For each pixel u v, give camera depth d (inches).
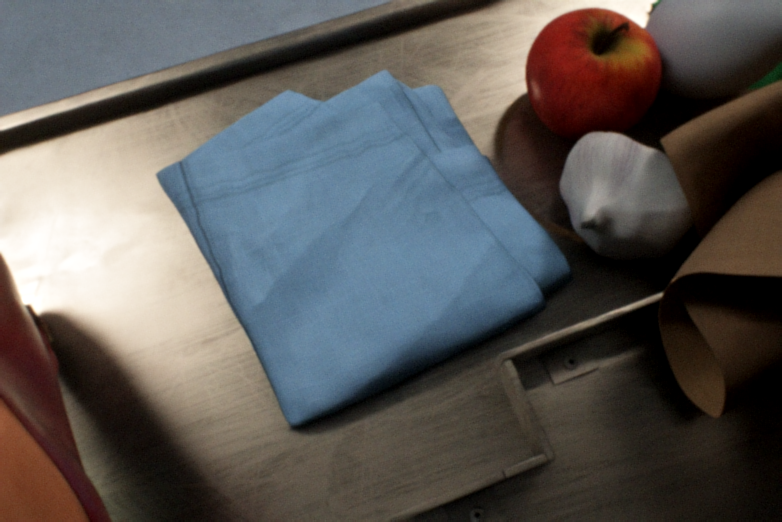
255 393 12.69
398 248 13.07
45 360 9.19
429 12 15.87
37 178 14.40
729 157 11.99
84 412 12.54
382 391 12.71
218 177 13.72
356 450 12.30
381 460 12.24
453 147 14.45
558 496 12.02
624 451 12.31
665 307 11.98
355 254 13.04
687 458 12.27
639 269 13.66
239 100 15.17
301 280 12.85
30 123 14.41
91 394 12.67
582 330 12.29
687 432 12.45
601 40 13.21
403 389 12.73
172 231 13.94
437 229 13.22
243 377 12.80
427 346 12.24
